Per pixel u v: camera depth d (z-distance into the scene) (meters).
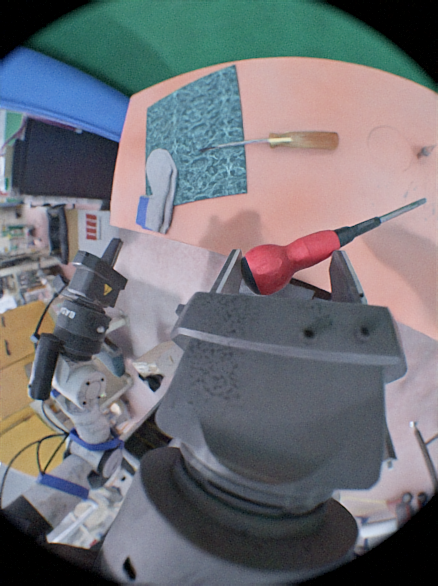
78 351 0.189
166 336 1.442
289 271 0.104
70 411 0.197
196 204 0.347
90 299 0.218
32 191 0.514
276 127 0.222
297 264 0.104
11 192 0.518
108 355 1.541
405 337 0.547
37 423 0.598
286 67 0.157
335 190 0.213
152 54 0.231
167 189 0.353
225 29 0.144
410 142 0.108
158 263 1.254
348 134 0.166
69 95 0.242
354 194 0.198
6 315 1.031
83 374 0.182
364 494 0.747
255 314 0.064
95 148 0.699
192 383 0.055
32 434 0.552
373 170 0.167
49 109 0.241
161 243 1.188
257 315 0.063
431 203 0.122
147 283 1.377
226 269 0.110
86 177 0.746
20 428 0.479
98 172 0.796
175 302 1.272
